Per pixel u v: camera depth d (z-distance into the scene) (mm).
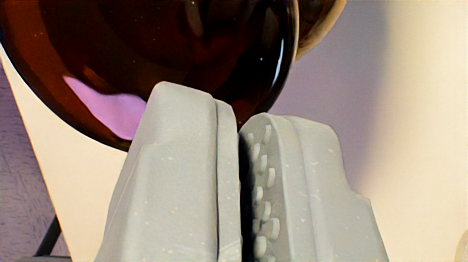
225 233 68
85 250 365
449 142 256
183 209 67
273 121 88
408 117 255
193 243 65
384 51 243
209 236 66
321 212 75
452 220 276
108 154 318
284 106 270
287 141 83
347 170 278
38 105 314
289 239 71
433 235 283
